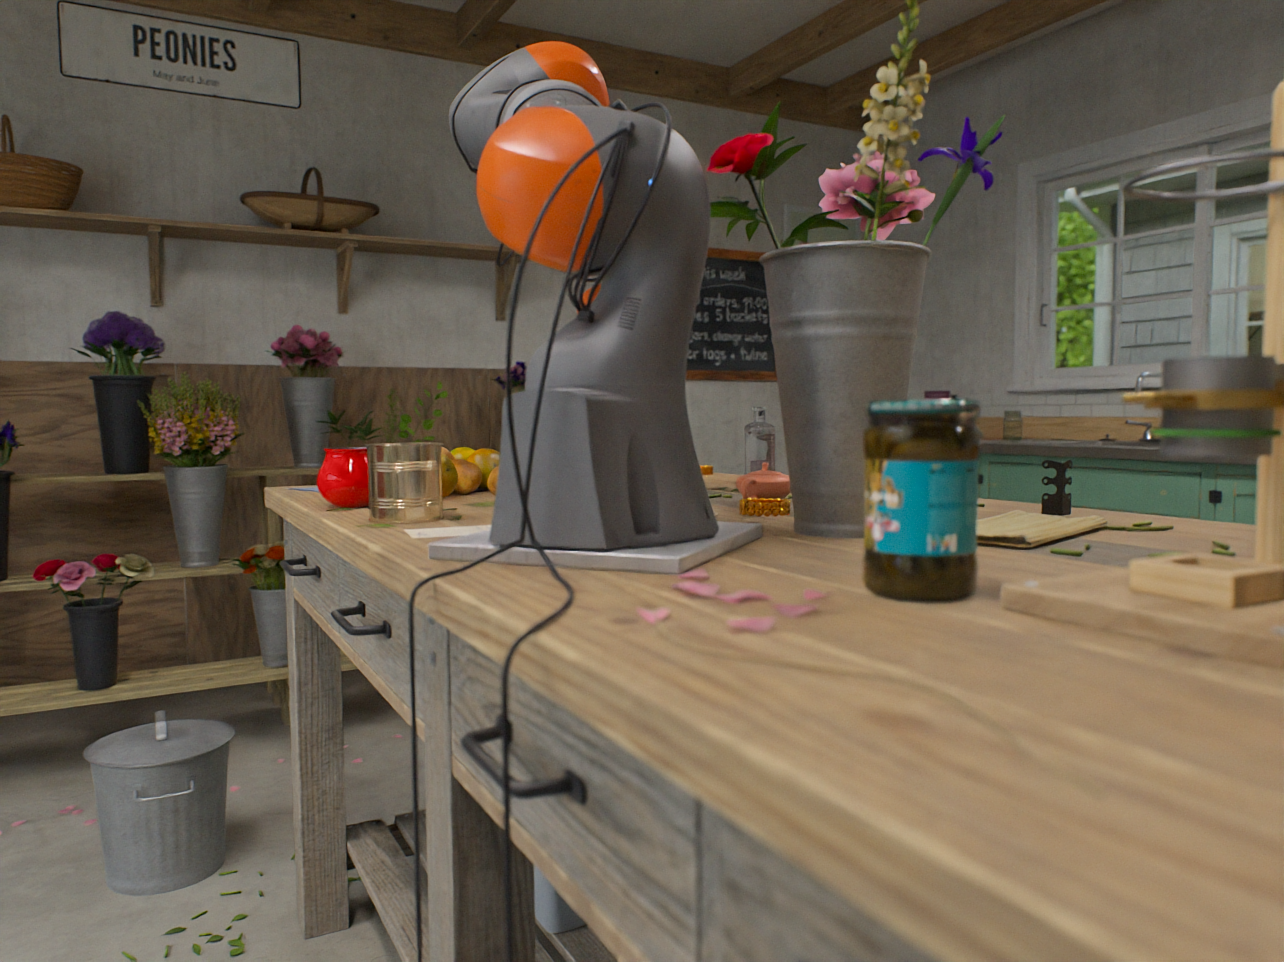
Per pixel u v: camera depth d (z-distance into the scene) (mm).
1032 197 4257
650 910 567
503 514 910
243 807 2512
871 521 736
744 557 944
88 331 3122
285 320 3681
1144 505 3207
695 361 4572
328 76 3703
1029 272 4280
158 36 3414
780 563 906
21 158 2990
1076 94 4040
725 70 4521
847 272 1027
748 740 420
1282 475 672
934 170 4762
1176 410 632
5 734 3102
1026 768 385
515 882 966
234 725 3175
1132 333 5993
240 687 3617
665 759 475
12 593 3301
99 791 2051
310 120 3681
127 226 3260
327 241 3572
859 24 3720
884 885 336
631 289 951
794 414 1093
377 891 1710
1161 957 252
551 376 940
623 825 594
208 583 3599
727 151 1027
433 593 837
